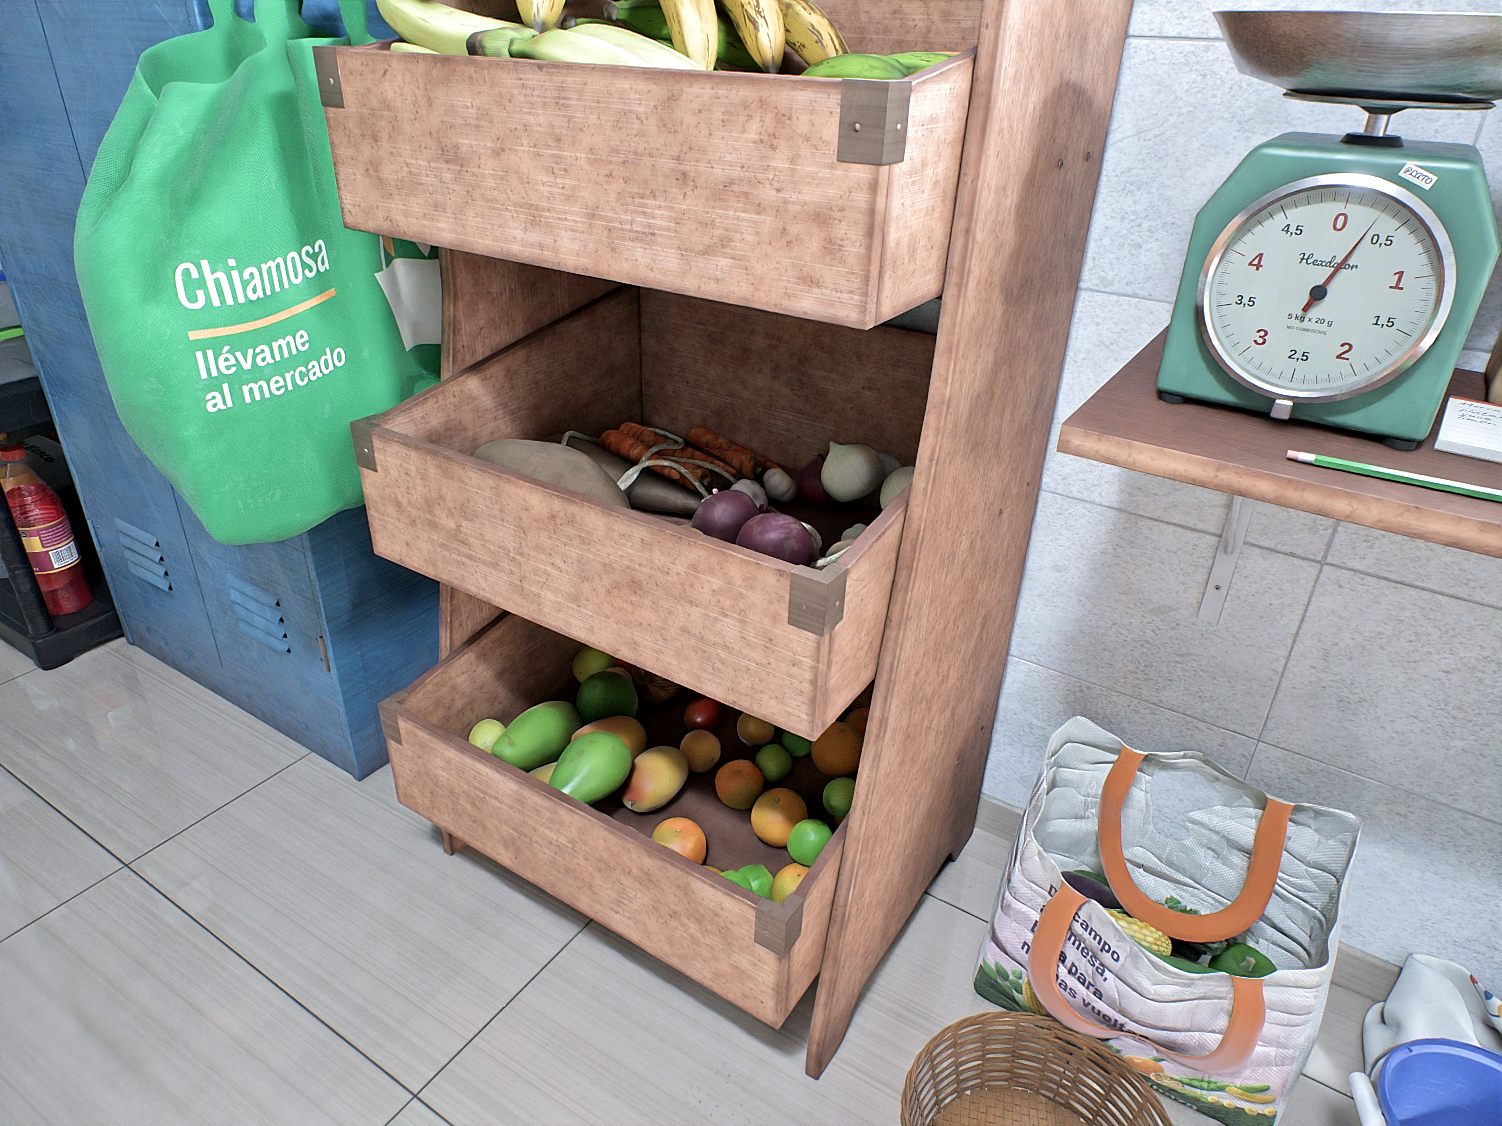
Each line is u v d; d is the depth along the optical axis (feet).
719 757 4.377
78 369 4.978
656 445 3.970
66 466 7.470
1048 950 3.407
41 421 5.401
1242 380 2.528
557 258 2.756
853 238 2.241
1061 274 3.328
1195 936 3.826
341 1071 3.686
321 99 3.027
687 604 2.878
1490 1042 3.792
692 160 2.392
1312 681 3.738
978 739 4.346
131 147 3.138
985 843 4.821
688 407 4.649
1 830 4.703
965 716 4.011
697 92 2.312
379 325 3.679
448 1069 3.704
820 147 2.198
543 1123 3.534
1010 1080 3.686
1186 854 4.334
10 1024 3.813
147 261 3.121
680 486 3.918
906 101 2.144
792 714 2.818
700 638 2.905
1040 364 3.432
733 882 3.193
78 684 5.725
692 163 2.396
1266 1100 3.431
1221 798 4.141
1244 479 2.338
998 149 2.513
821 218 2.265
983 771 4.642
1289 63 2.261
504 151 2.709
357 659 4.813
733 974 3.328
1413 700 3.565
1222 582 3.760
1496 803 3.549
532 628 4.577
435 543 3.464
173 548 5.197
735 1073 3.725
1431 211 2.185
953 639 3.513
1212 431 2.522
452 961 4.128
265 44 3.432
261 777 5.081
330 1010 3.909
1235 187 2.414
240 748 5.275
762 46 3.081
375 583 4.775
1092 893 4.275
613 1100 3.618
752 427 4.487
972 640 3.747
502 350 3.947
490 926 4.293
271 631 4.907
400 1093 3.618
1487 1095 3.264
